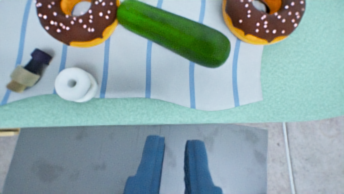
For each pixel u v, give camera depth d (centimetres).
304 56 24.8
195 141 10.7
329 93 24.0
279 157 106.7
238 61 24.5
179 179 26.3
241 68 24.3
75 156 26.7
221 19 25.5
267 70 24.4
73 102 23.4
